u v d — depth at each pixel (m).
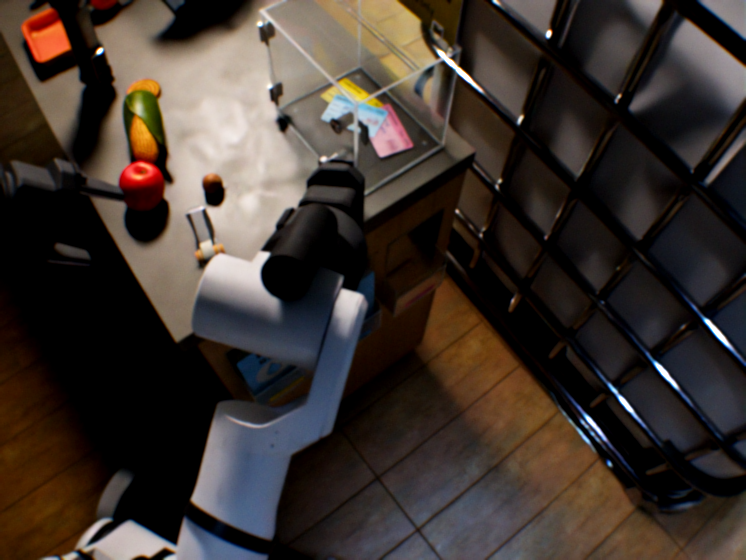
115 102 0.940
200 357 1.678
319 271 0.460
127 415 1.593
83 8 0.802
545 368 1.562
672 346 1.068
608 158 0.997
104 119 0.923
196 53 0.993
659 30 0.743
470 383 1.663
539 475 1.548
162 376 1.649
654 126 0.877
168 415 1.598
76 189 0.578
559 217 1.170
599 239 1.136
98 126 0.917
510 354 1.705
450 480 1.540
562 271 1.308
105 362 1.661
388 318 1.258
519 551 1.456
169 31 1.019
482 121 1.266
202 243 0.772
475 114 1.274
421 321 1.450
